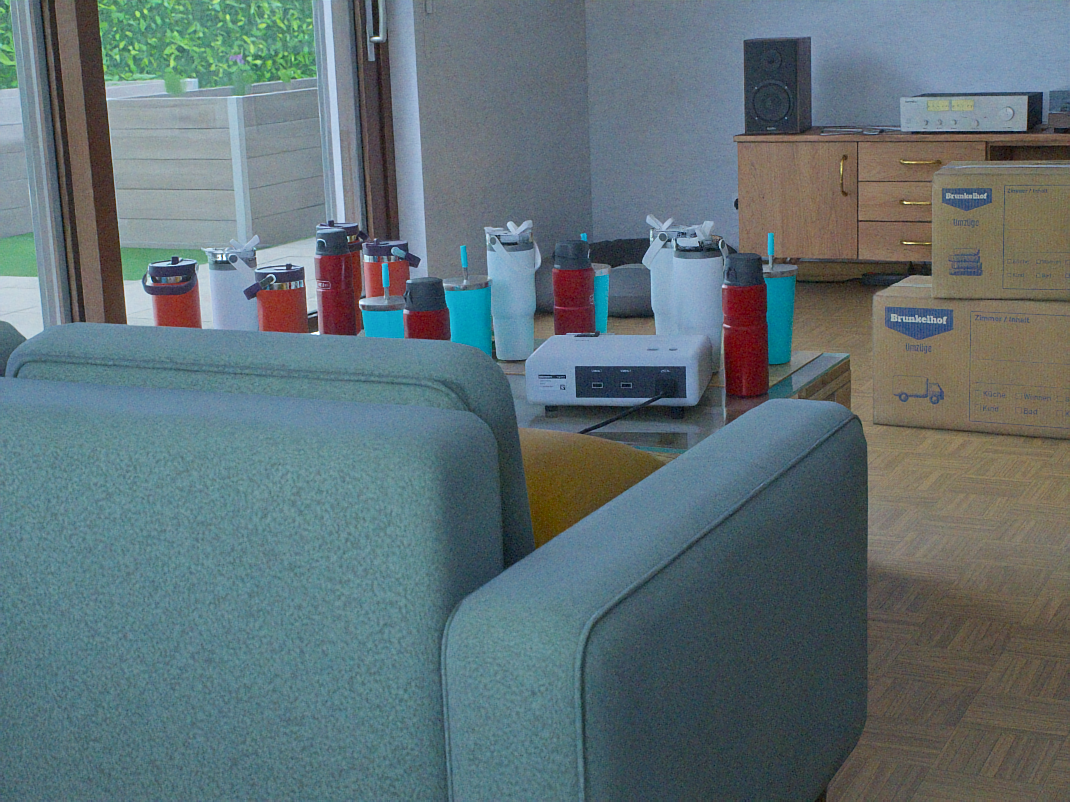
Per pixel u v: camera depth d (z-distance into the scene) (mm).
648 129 7114
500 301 3497
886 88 6665
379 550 1564
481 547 1620
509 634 1527
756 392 3149
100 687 1738
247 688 1659
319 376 1718
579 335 3225
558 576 1600
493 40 6441
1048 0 6345
